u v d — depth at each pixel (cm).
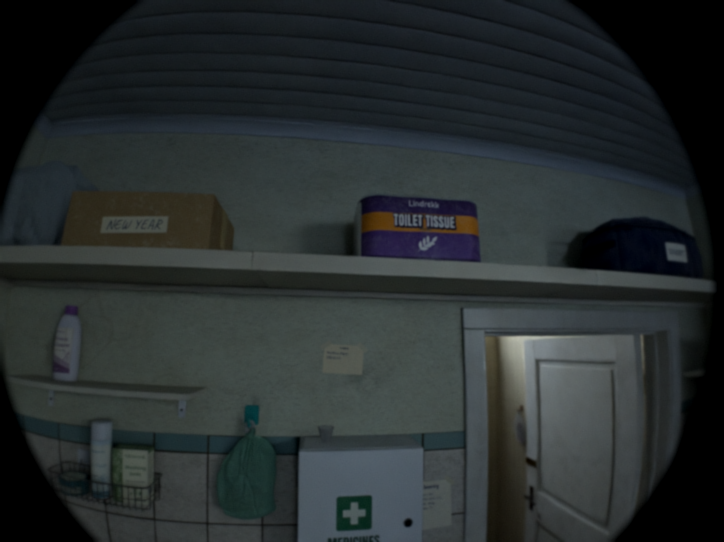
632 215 119.6
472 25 65.5
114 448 73.4
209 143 100.5
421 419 93.8
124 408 83.2
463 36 68.7
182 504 80.7
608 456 132.0
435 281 80.8
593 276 78.5
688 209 127.0
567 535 147.7
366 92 88.6
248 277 78.8
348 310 96.8
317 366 92.7
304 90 87.9
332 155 105.3
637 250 89.0
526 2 57.3
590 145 105.9
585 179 118.9
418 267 72.3
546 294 98.6
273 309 93.9
